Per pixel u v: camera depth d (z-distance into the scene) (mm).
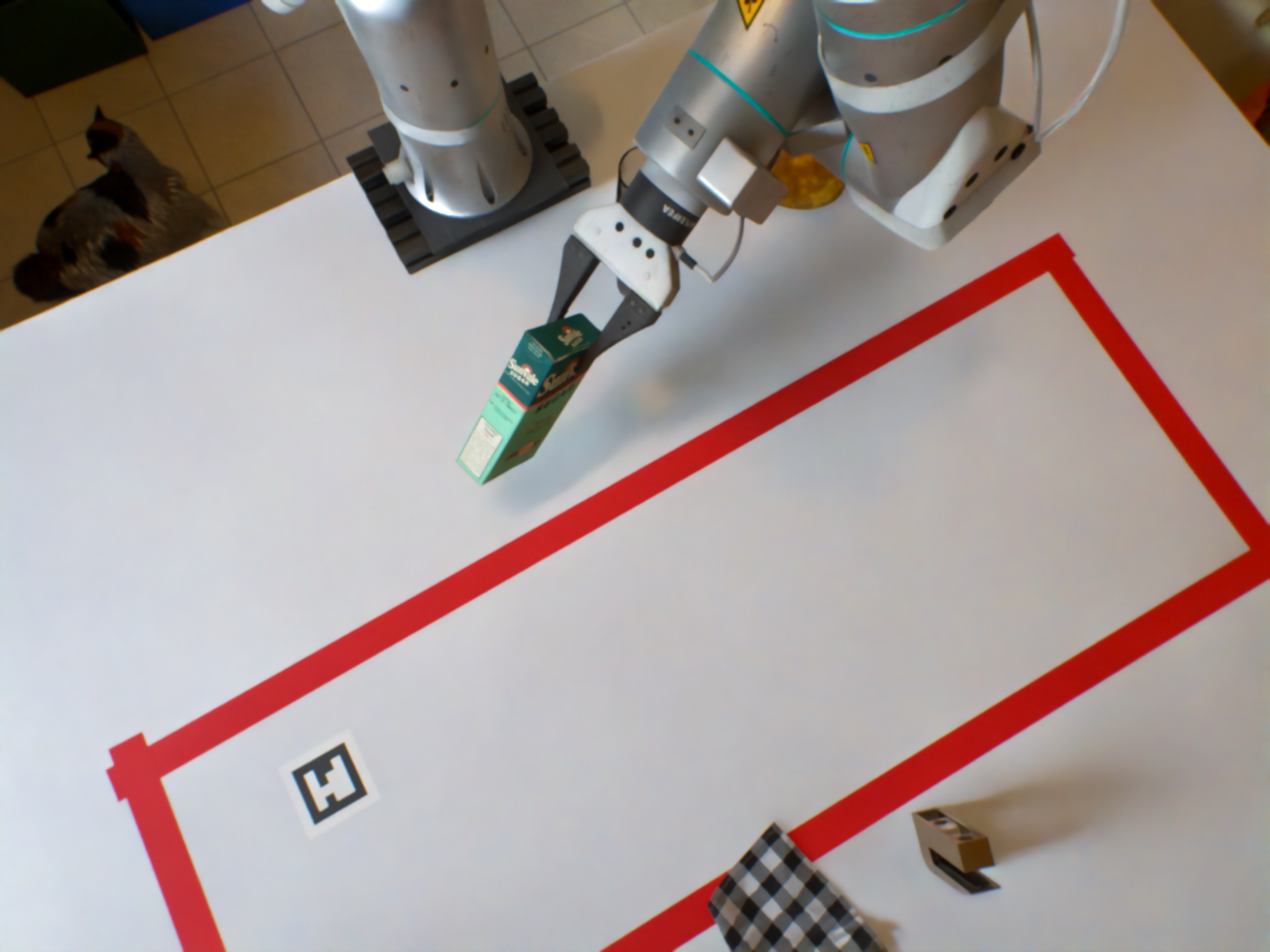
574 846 729
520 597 778
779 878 720
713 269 858
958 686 765
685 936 714
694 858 728
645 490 803
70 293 1559
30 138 1765
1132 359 841
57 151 1760
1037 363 839
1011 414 826
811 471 810
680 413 822
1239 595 788
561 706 755
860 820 737
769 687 762
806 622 776
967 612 781
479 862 725
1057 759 752
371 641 766
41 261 1399
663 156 508
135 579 776
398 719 751
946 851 667
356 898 717
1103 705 763
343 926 712
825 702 760
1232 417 829
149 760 740
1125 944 718
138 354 827
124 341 830
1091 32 930
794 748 750
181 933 709
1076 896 726
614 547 790
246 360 827
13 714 747
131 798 732
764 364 835
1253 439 824
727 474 808
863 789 743
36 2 1610
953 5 350
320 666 760
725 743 750
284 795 735
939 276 860
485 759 744
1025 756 752
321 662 761
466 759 744
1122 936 720
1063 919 722
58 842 724
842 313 849
